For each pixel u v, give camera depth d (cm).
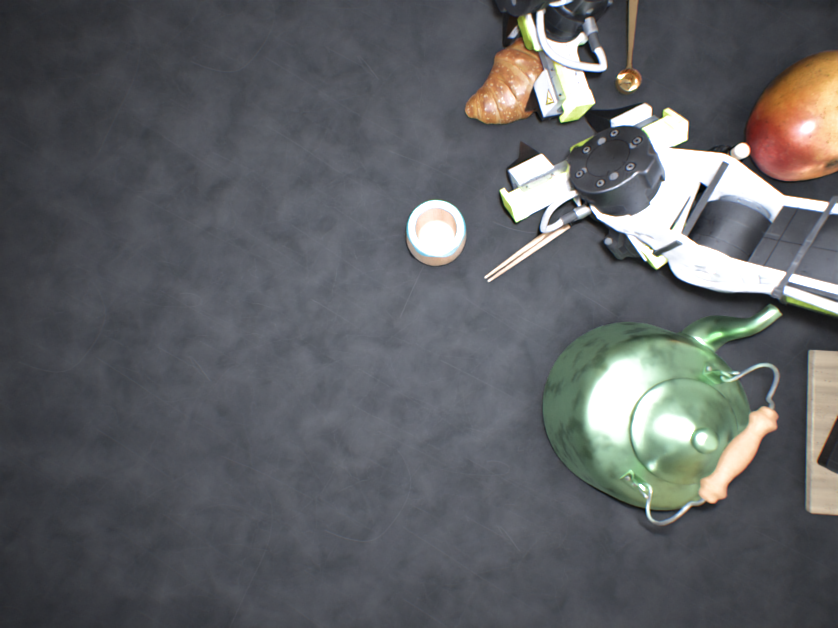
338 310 60.5
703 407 42.7
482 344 60.2
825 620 58.7
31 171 61.4
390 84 61.4
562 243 60.5
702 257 35.0
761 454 59.4
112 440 60.2
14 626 59.5
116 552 59.7
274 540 59.6
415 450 59.8
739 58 61.1
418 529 59.5
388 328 60.3
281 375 60.3
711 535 59.1
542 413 59.8
